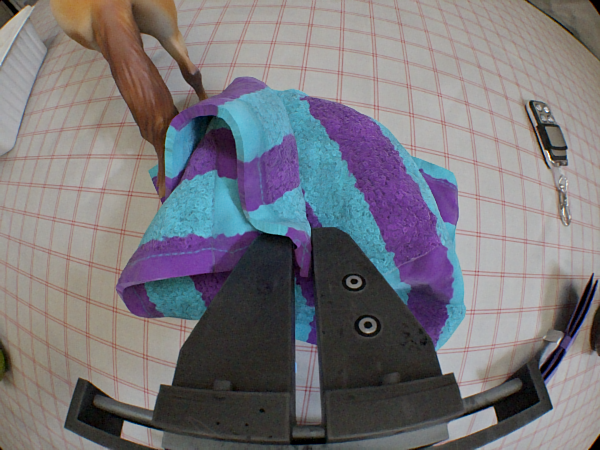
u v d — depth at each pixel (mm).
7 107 146
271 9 189
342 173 127
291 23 185
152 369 145
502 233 160
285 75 176
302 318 148
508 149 170
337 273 97
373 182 120
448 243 114
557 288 153
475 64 184
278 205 119
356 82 176
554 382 138
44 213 160
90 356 144
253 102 97
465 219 161
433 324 127
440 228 114
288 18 187
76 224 159
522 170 168
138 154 167
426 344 71
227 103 88
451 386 53
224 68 177
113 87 177
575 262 156
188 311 131
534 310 150
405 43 184
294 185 123
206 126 128
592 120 184
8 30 125
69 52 189
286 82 175
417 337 74
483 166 167
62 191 163
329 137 130
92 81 179
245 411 54
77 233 158
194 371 68
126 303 117
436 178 151
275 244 111
